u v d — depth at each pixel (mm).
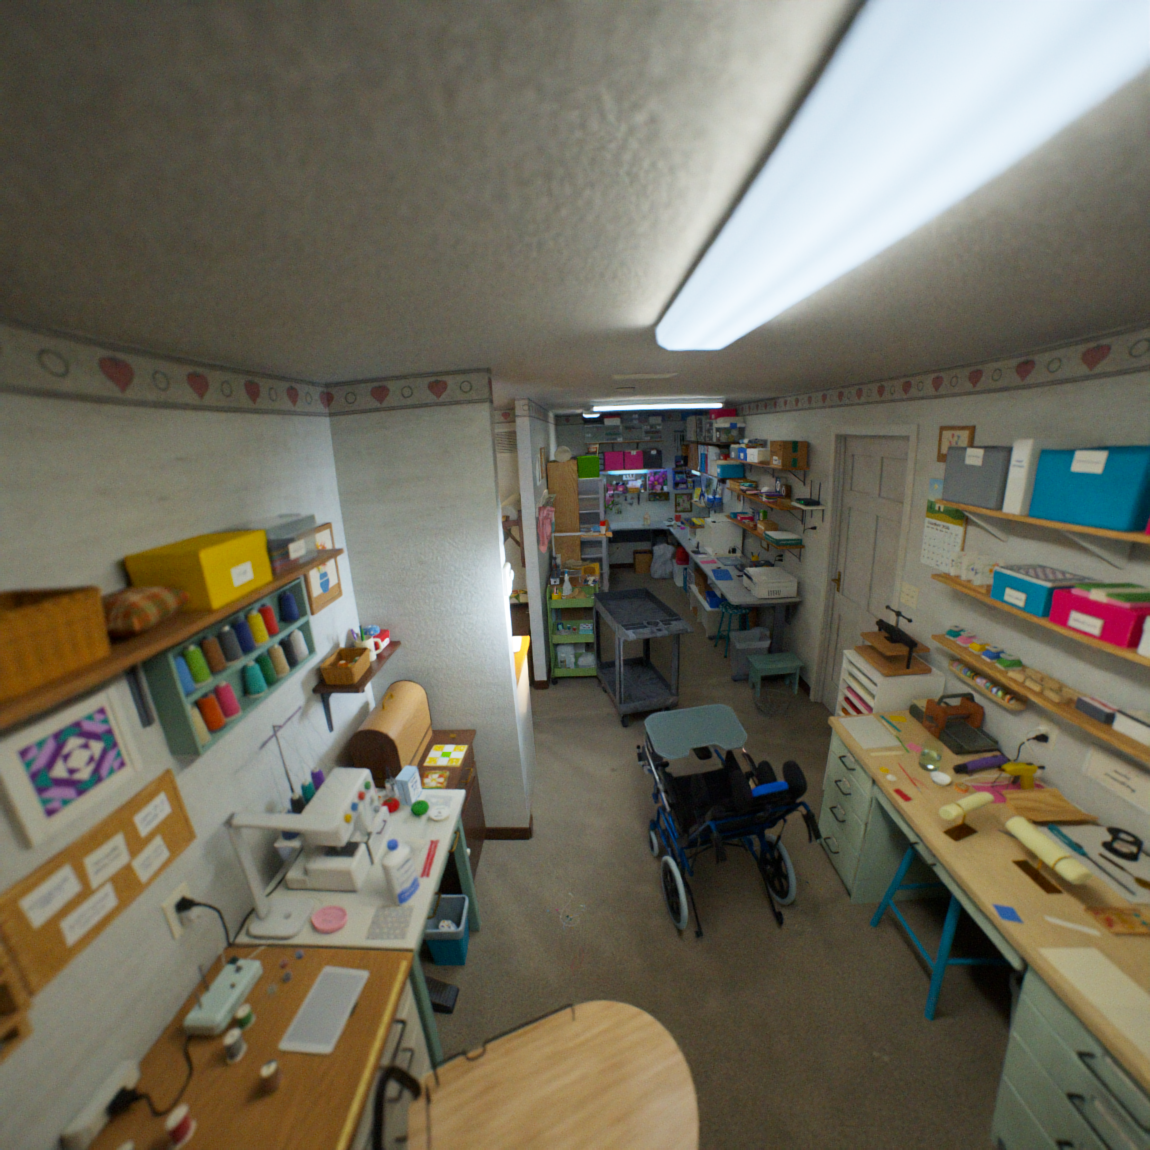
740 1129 1408
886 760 1938
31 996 863
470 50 343
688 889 2074
